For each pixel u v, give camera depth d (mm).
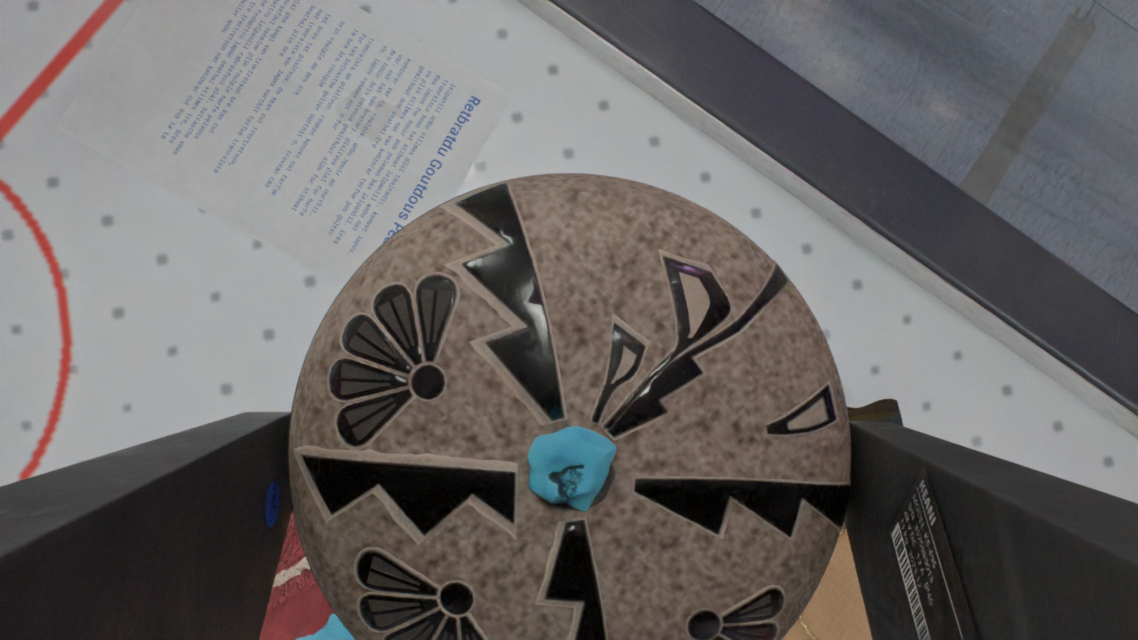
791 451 111
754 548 109
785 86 450
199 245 432
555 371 106
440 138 451
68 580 68
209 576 96
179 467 88
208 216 434
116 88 438
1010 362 464
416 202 445
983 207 452
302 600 393
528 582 106
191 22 446
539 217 112
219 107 442
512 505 105
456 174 449
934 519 96
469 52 459
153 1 446
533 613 107
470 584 107
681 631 109
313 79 448
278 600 397
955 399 459
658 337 107
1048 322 446
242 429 110
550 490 103
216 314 428
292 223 438
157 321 425
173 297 427
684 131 464
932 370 460
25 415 414
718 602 109
